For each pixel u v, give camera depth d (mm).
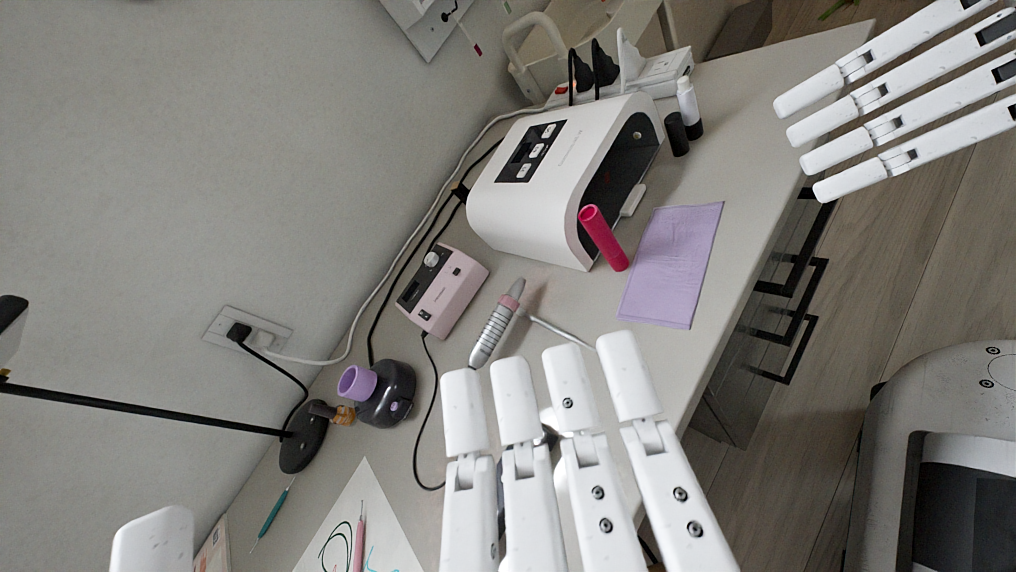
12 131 401
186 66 475
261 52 520
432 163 745
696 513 82
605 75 493
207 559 603
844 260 869
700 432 873
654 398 102
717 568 74
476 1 712
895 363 729
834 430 736
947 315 717
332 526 455
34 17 391
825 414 756
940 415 424
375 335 636
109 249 474
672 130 369
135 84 450
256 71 522
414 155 715
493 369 117
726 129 375
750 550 726
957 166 824
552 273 432
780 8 1410
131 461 552
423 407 459
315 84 573
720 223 327
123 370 517
